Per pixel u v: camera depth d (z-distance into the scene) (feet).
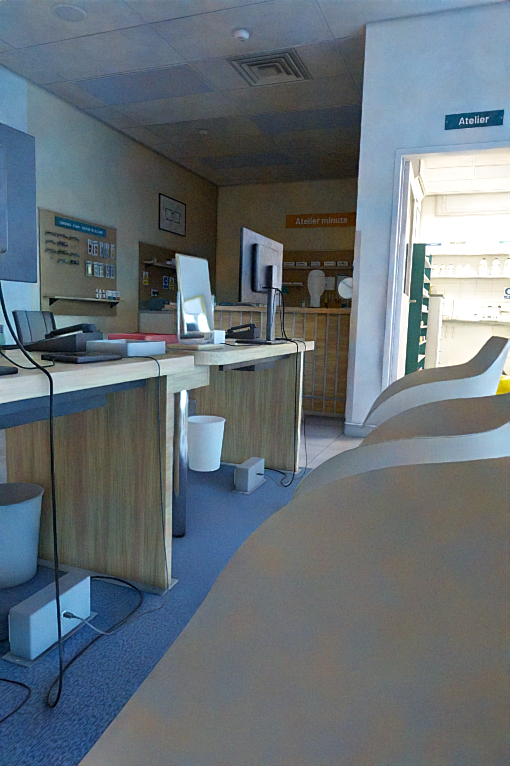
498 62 11.310
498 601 2.279
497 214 23.312
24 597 5.348
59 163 17.154
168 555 5.589
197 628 2.337
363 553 2.533
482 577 2.352
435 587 2.401
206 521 7.478
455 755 1.764
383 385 12.850
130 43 13.385
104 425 5.624
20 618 4.345
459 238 23.958
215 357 6.083
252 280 7.773
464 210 23.653
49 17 12.292
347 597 2.450
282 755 1.719
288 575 2.548
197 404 10.524
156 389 5.351
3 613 5.054
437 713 1.953
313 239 26.315
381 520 2.558
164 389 5.318
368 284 12.764
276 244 8.666
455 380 6.207
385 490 2.576
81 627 4.872
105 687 4.100
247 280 7.638
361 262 12.768
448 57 11.640
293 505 2.663
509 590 2.269
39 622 4.405
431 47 11.738
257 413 10.088
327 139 20.136
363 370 13.023
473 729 1.862
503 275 22.805
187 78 15.252
